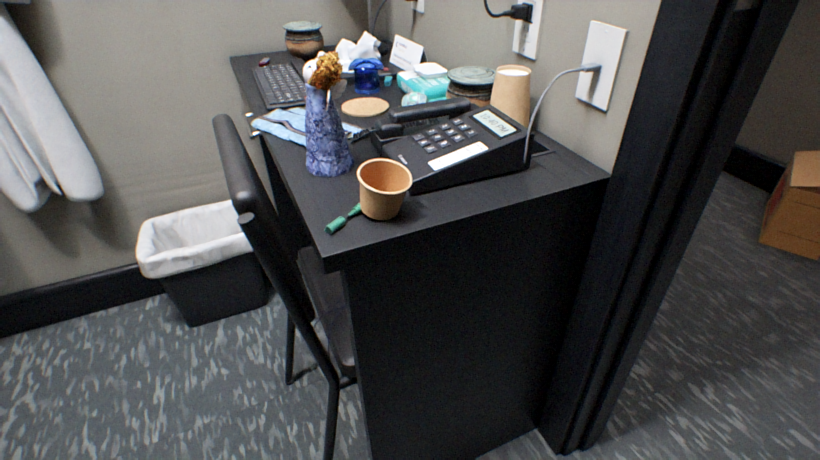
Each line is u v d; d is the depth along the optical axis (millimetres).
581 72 715
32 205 1168
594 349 860
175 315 1493
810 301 1538
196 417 1198
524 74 791
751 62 543
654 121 604
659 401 1232
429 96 934
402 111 751
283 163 751
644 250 711
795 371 1310
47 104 1067
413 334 720
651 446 1131
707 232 1858
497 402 986
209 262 1306
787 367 1321
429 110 763
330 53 632
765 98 2027
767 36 528
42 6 1045
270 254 587
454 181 680
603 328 826
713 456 1110
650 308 815
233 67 1218
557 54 761
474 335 798
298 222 1634
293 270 657
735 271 1662
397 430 866
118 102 1215
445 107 772
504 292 764
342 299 902
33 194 1167
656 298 802
